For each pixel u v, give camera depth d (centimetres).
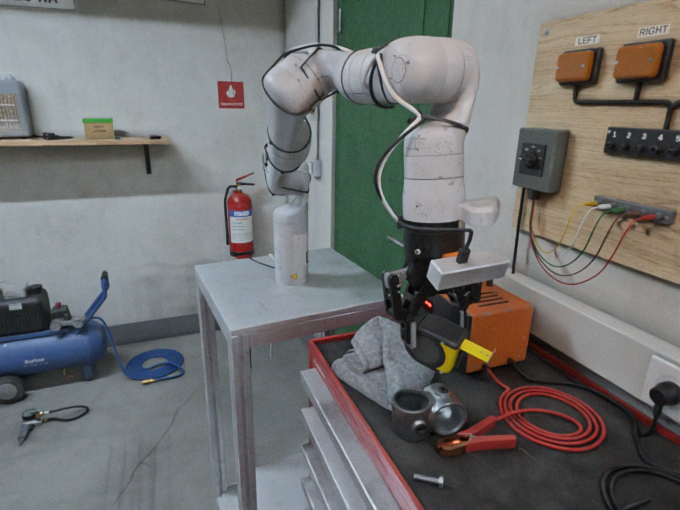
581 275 88.9
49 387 240.3
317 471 92.7
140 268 273.4
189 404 228.3
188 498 174.5
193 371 256.2
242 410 105.0
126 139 231.1
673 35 67.7
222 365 262.5
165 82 248.9
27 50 223.3
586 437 72.1
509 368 90.6
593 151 81.9
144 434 207.4
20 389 226.5
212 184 274.0
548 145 86.8
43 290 233.5
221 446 153.2
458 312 59.1
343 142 201.6
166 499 173.9
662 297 74.7
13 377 224.8
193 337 293.1
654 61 67.9
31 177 239.6
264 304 109.9
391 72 49.8
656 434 73.0
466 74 49.4
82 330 237.0
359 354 88.7
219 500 157.2
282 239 117.8
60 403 227.8
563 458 67.7
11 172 235.7
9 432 207.7
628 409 78.3
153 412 222.1
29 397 232.1
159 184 263.2
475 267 48.7
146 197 262.8
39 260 252.5
